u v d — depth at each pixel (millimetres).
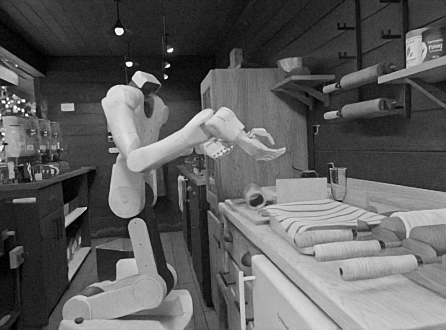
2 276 2516
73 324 1717
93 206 5039
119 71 5037
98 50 4726
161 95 5151
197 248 2974
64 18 3546
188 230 4014
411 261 593
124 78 5052
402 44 1322
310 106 2131
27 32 3915
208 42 4597
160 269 1775
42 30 3861
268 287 909
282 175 2236
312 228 880
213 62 5266
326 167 1970
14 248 2389
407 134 1361
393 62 1416
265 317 952
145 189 1783
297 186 1369
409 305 591
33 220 2539
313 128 2110
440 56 986
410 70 1017
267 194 1951
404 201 1366
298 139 2246
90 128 4995
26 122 3217
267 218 1238
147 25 3857
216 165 2162
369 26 1556
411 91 1327
